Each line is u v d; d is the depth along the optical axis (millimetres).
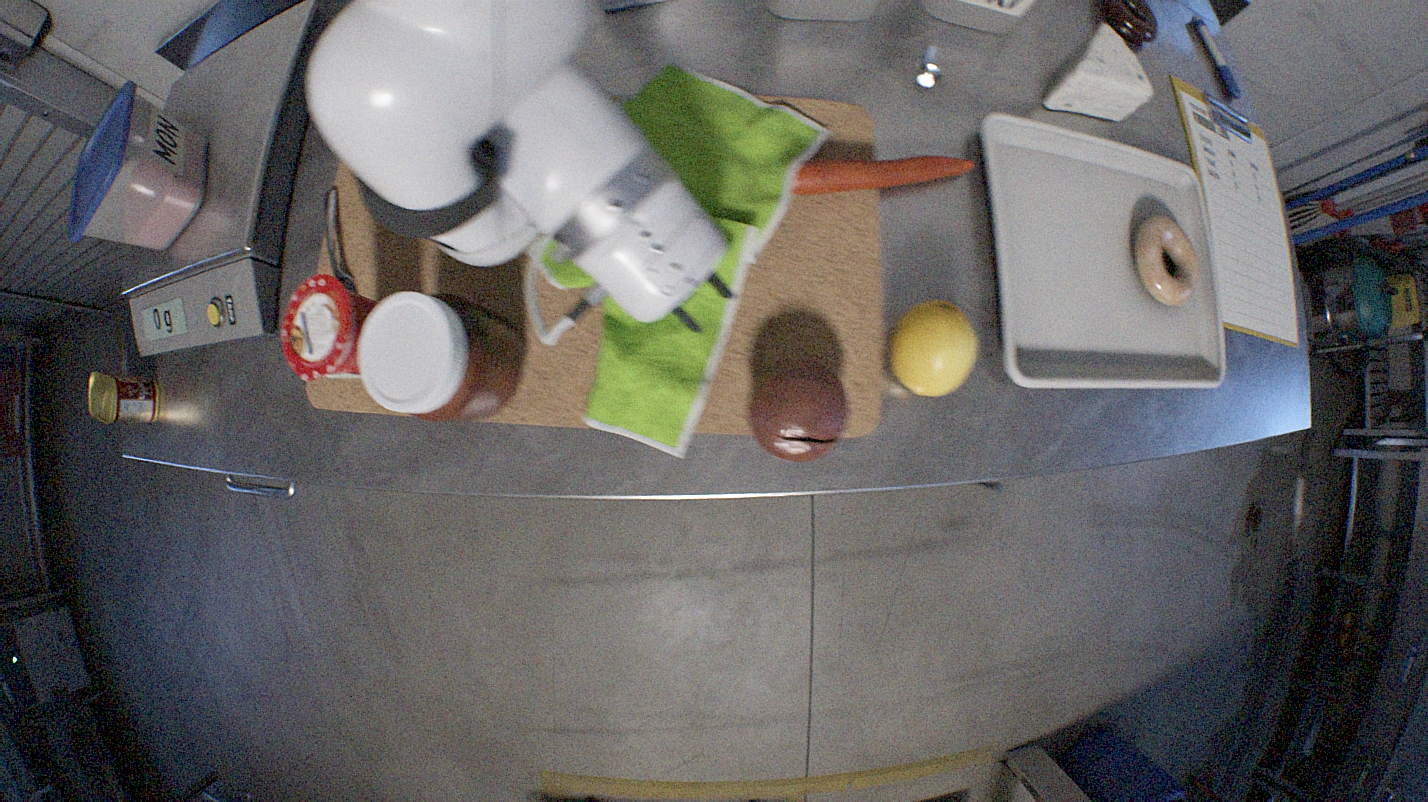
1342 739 815
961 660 1243
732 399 375
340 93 121
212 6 324
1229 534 1251
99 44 233
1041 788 995
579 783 1223
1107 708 1226
